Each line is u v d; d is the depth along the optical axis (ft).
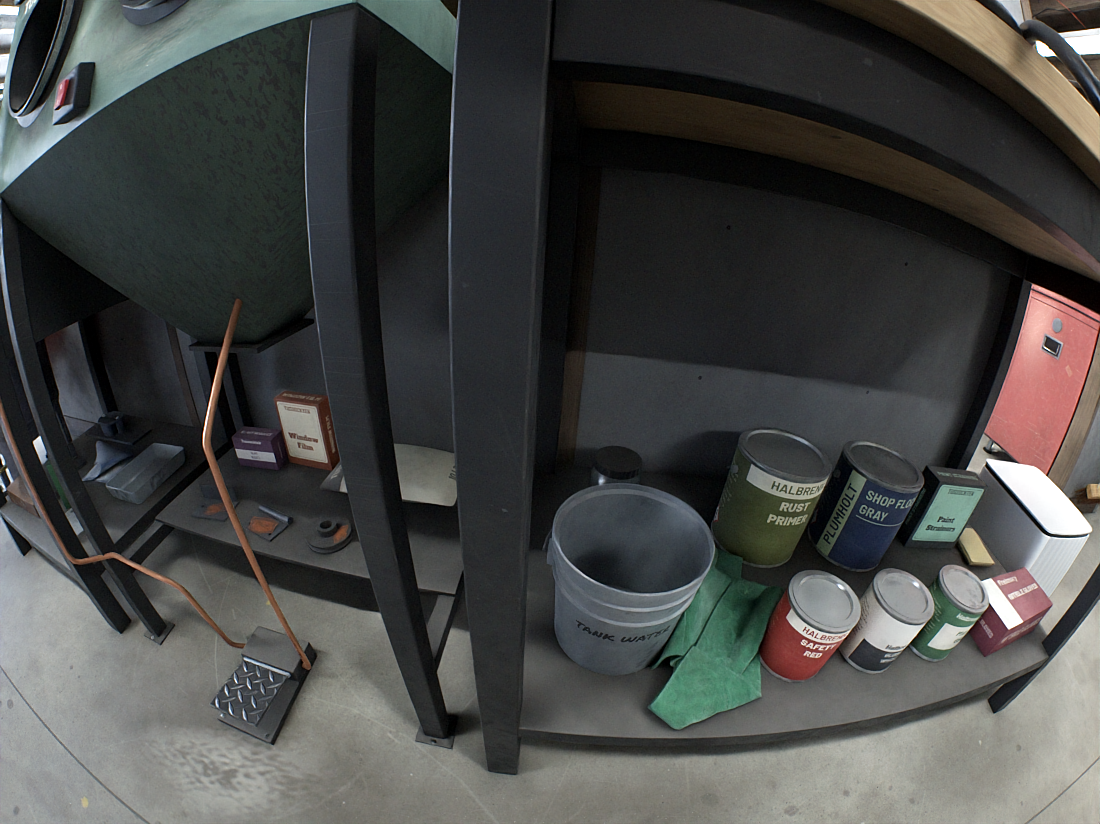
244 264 1.216
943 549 2.302
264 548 2.126
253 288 1.323
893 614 1.441
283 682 1.882
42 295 1.350
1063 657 1.646
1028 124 0.383
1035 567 1.887
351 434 1.012
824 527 2.320
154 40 0.528
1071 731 0.997
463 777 1.714
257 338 1.615
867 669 1.571
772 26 0.451
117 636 1.874
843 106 0.493
